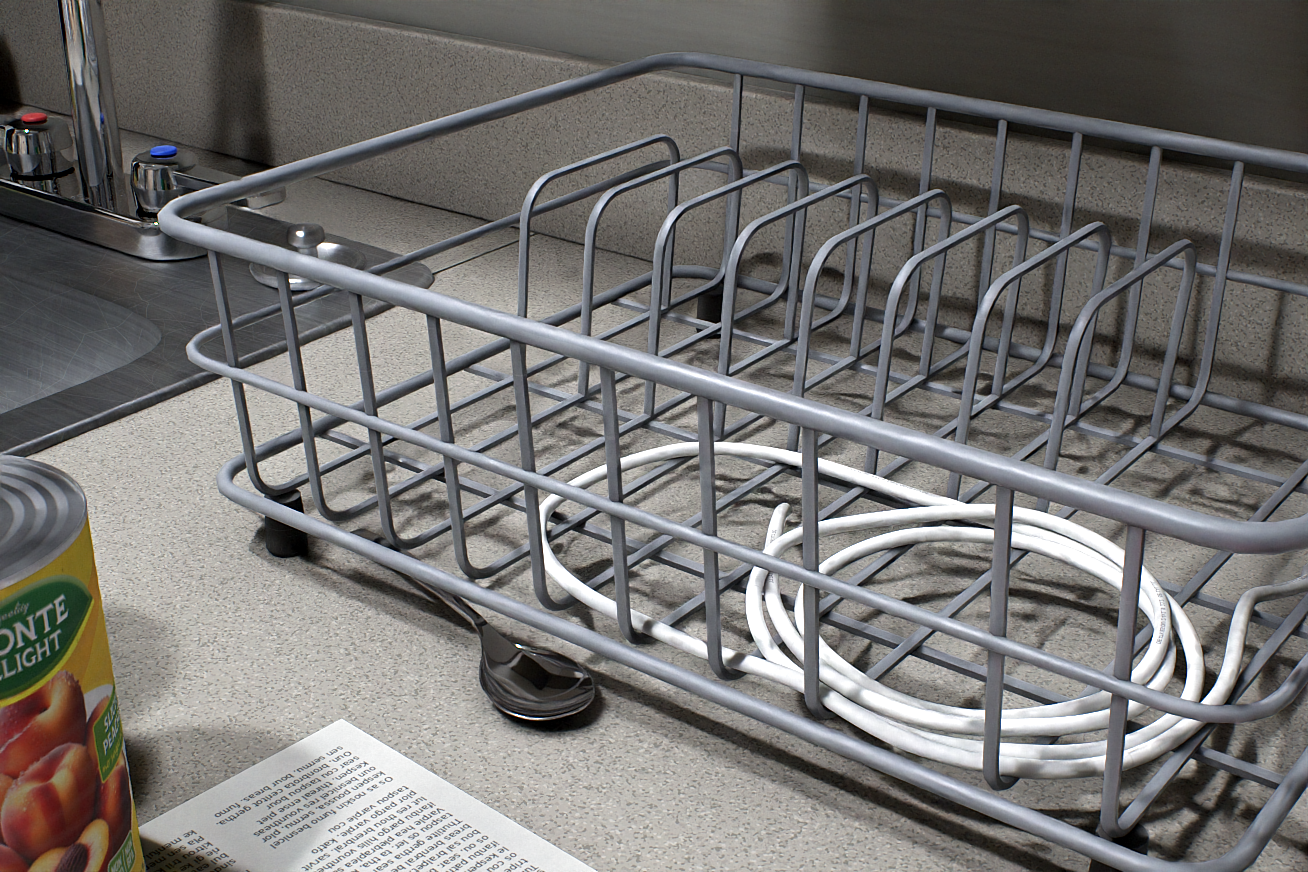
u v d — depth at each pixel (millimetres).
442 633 532
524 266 634
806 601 429
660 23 804
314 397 519
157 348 731
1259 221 648
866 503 609
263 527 594
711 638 455
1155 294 683
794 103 707
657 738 482
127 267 821
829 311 778
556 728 487
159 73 1017
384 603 548
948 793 422
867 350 675
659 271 596
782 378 710
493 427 667
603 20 824
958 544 582
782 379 709
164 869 431
